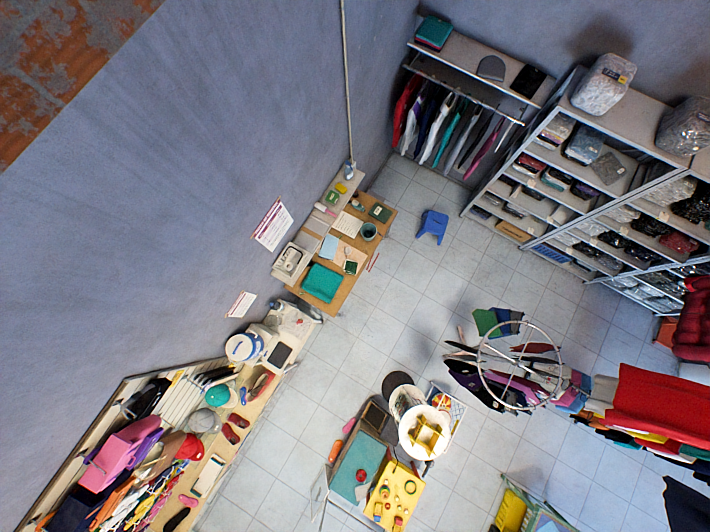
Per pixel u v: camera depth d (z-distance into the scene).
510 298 3.631
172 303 1.414
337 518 3.118
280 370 2.711
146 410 1.531
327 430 3.295
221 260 1.605
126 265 1.058
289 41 1.206
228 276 1.766
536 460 3.257
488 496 3.178
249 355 2.258
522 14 1.934
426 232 3.797
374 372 3.430
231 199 1.405
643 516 3.157
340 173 2.533
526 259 3.738
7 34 0.547
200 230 1.321
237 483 3.175
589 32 1.834
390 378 3.394
